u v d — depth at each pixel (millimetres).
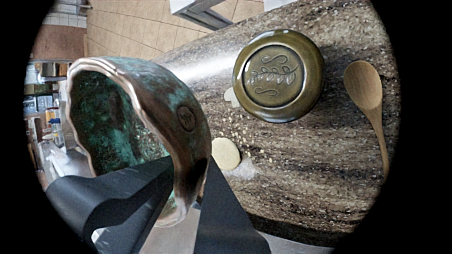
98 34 2910
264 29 278
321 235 249
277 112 198
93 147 147
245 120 319
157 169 77
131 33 2159
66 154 850
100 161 148
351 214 219
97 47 2982
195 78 384
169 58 431
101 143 154
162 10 1733
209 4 364
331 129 234
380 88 183
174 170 81
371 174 202
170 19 1671
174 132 77
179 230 261
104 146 154
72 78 102
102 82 129
